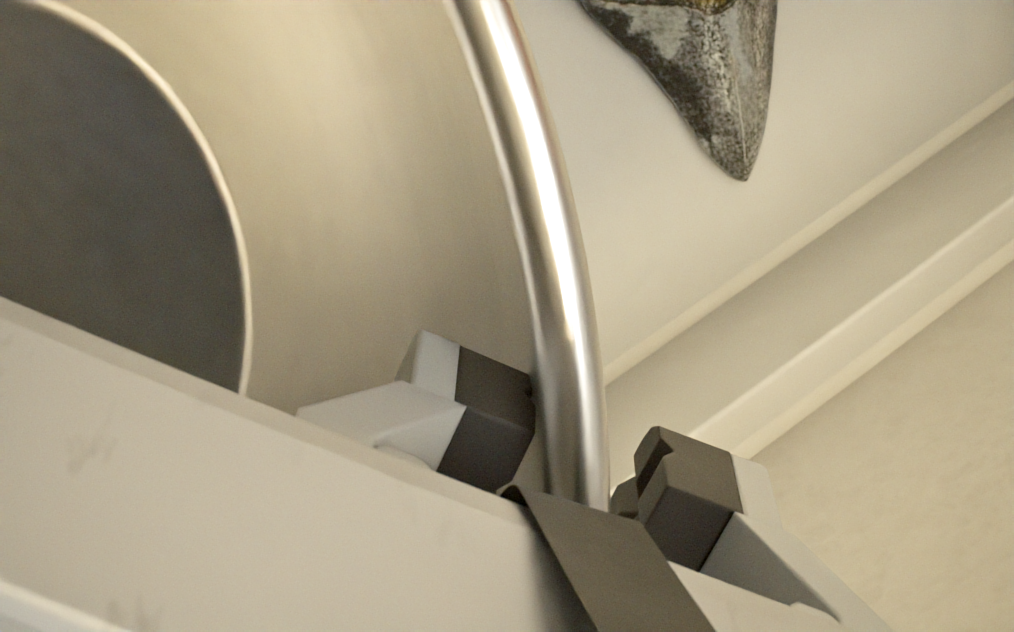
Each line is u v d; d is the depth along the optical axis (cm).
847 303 53.0
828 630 14.0
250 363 30.6
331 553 11.8
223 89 28.8
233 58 28.0
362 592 11.6
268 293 29.9
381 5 21.8
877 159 58.6
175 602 10.5
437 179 22.5
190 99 29.8
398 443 15.8
